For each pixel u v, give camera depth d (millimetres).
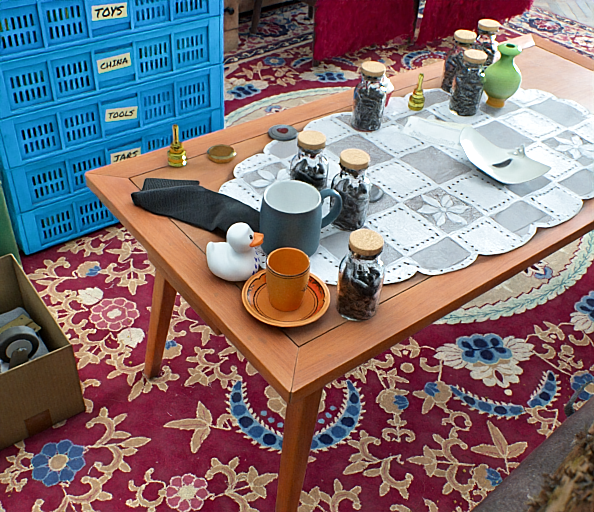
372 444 1421
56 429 1402
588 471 361
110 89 1675
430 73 1602
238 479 1341
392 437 1437
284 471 1153
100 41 1592
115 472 1336
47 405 1364
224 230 1078
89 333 1606
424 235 1128
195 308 1058
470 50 1400
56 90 1599
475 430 1463
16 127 1586
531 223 1179
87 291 1712
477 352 1635
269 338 936
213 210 1141
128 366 1538
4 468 1328
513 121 1443
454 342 1656
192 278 1018
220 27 1773
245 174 1229
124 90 1700
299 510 1299
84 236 1873
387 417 1475
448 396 1529
